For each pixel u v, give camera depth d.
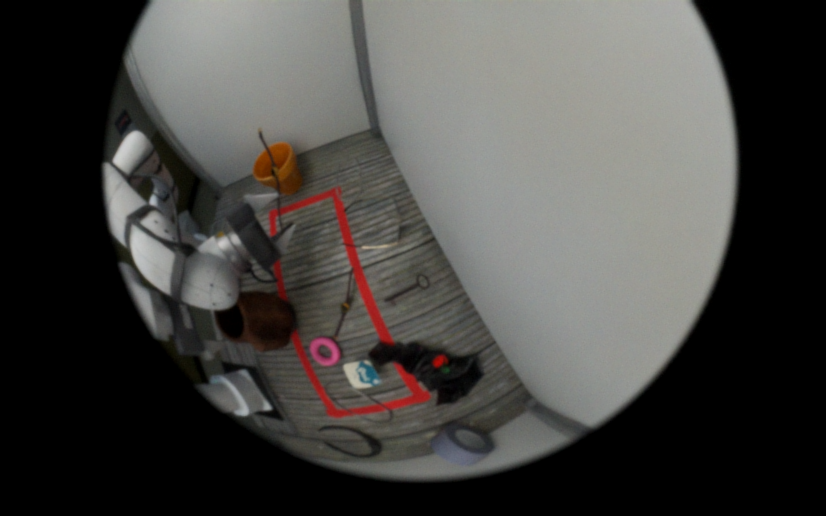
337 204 0.480
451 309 0.324
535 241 0.119
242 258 0.168
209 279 0.090
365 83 0.505
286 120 0.482
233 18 0.191
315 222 0.442
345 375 0.205
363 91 0.541
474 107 0.141
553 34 0.059
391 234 0.436
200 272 0.082
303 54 0.374
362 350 0.254
